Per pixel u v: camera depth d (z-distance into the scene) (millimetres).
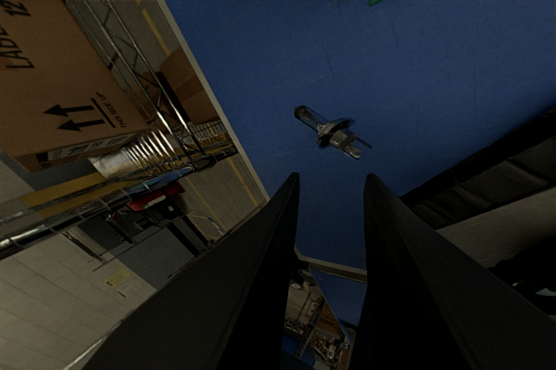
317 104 178
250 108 219
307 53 155
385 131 164
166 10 194
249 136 248
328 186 234
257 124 229
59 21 212
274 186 285
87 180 797
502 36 100
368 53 136
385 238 50
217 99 235
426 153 158
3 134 179
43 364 1900
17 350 1774
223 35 180
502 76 109
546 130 108
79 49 227
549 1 85
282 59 168
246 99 214
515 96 112
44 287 1986
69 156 306
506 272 110
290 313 4181
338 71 153
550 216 108
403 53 126
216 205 2482
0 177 1804
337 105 170
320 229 295
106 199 211
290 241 67
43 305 1963
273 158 251
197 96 567
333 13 130
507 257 142
